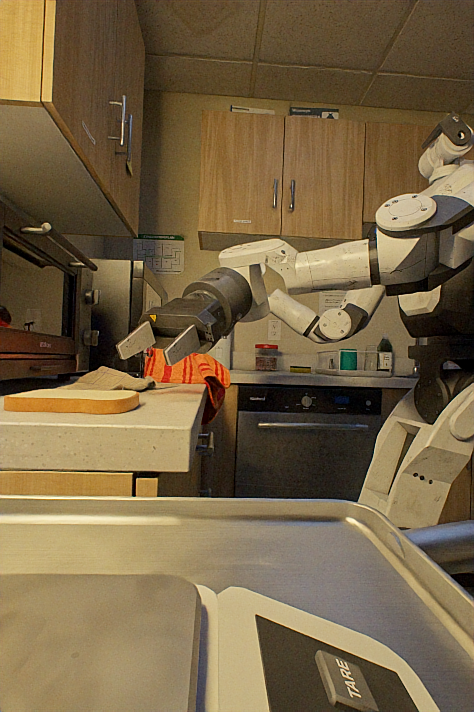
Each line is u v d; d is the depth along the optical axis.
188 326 0.491
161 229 2.171
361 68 1.953
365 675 0.117
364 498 0.802
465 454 0.721
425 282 0.592
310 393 1.588
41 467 0.304
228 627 0.115
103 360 0.965
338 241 1.941
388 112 2.257
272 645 0.112
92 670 0.086
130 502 0.260
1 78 0.705
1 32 0.706
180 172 2.181
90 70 0.911
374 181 1.918
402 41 1.781
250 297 0.601
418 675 0.138
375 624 0.164
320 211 1.900
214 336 0.494
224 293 0.552
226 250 0.650
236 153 1.878
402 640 0.155
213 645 0.105
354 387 1.678
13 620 0.101
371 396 1.603
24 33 0.709
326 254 0.585
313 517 0.266
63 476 0.305
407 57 1.872
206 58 1.932
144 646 0.093
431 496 0.740
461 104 2.192
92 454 0.306
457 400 0.721
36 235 0.555
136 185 1.448
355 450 1.600
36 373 0.576
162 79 2.079
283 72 1.997
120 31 1.155
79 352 0.775
